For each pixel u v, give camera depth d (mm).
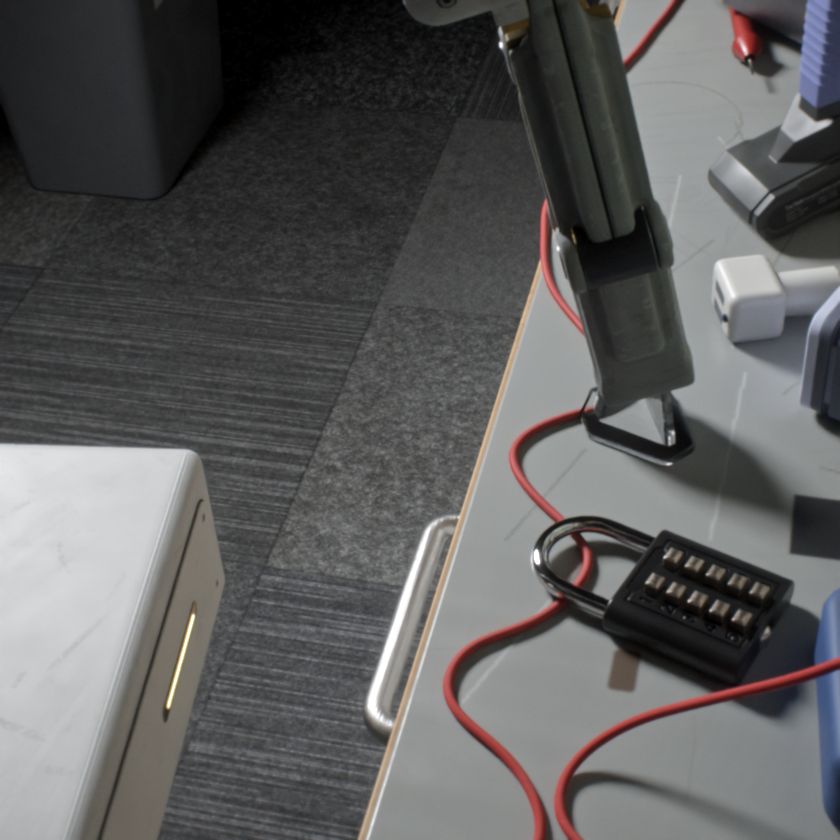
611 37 344
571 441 650
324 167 2429
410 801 521
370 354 2074
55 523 597
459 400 1993
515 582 592
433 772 529
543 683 555
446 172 2399
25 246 2312
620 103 355
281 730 1616
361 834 514
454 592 590
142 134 2300
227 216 2342
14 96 2304
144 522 595
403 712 550
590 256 374
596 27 342
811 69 724
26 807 500
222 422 1987
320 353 2082
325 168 2427
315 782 1564
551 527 599
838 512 610
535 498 622
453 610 583
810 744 529
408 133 2491
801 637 564
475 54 2674
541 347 698
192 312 2166
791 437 644
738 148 765
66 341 2133
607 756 530
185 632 600
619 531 596
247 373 2059
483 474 638
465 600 587
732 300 677
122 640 550
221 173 2433
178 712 594
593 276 376
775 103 844
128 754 531
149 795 558
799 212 744
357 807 1539
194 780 1575
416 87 2600
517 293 2156
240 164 2450
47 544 589
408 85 2607
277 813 1539
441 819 515
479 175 2387
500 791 522
